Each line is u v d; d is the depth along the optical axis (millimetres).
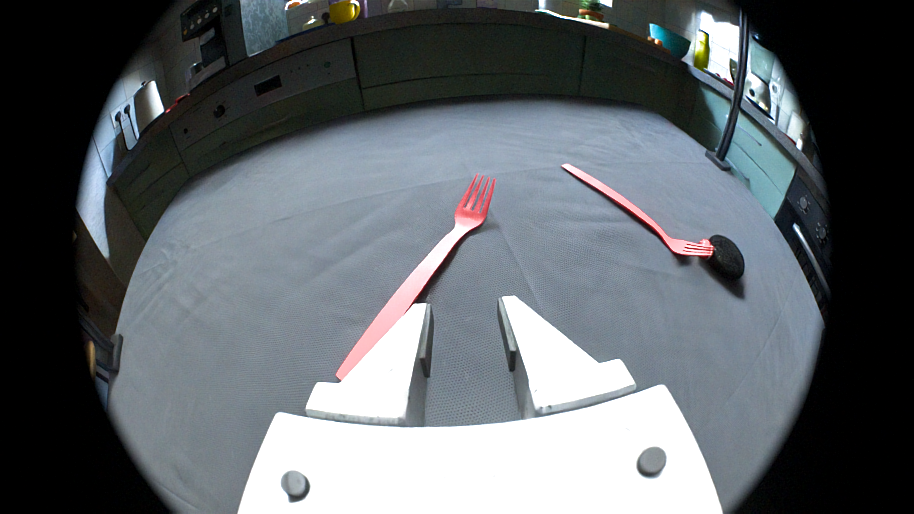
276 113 520
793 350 94
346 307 191
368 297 196
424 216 252
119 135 280
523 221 243
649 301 180
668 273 196
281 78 458
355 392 61
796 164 200
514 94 512
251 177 345
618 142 365
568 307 183
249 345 167
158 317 174
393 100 590
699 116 596
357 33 413
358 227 247
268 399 141
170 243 260
